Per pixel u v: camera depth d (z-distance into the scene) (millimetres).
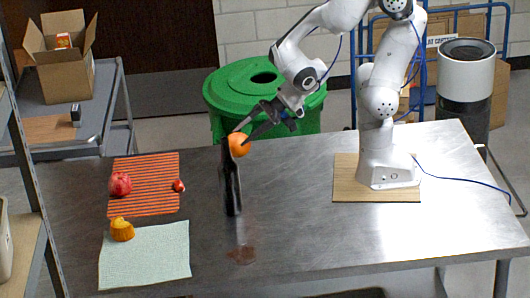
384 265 2414
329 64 5083
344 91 5157
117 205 2752
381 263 2409
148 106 5001
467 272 3651
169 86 4934
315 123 3789
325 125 4823
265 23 4899
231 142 2673
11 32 6026
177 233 2599
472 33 4971
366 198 2665
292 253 2473
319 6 2524
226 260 2469
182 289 2397
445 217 2563
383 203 2650
